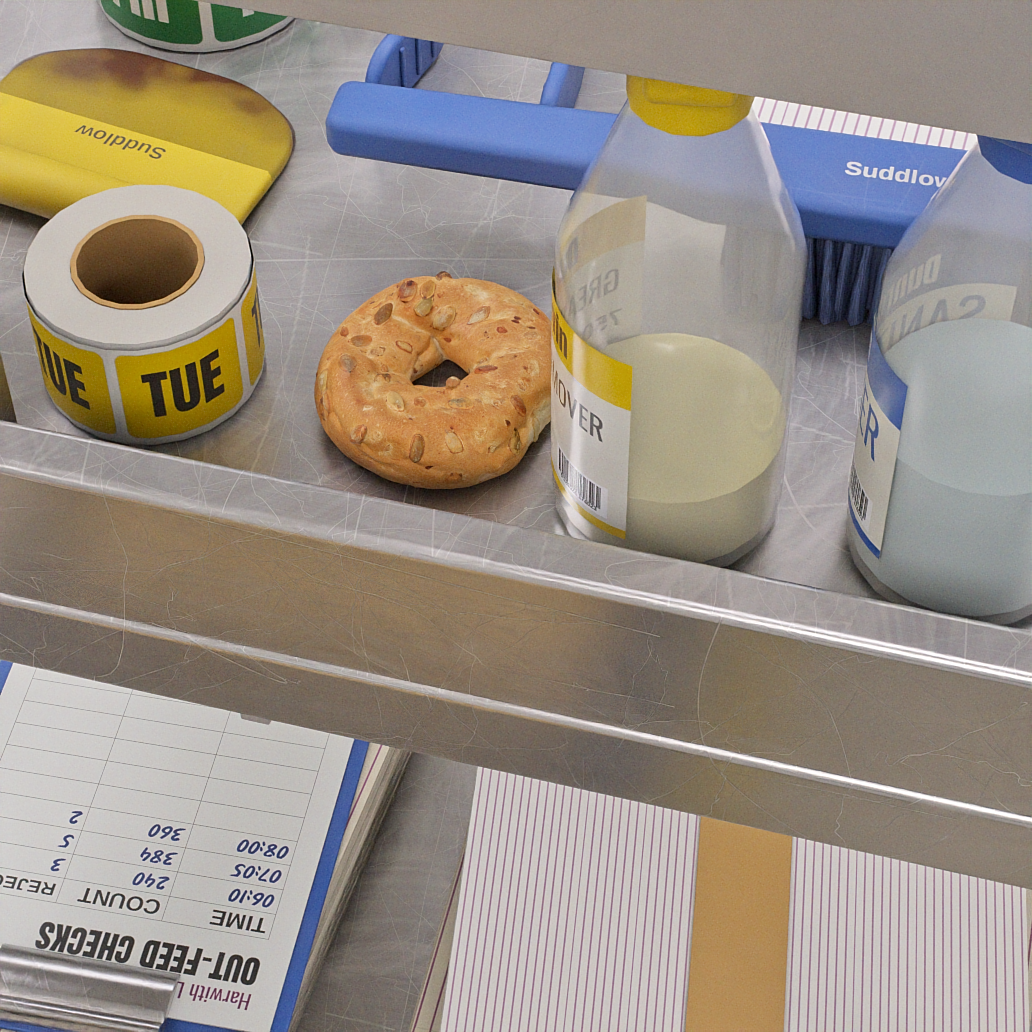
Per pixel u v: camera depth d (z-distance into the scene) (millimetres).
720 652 747
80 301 845
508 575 747
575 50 642
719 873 1344
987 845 786
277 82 993
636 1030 1287
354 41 1008
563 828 1365
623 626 750
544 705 793
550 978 1306
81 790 1422
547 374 859
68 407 869
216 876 1385
